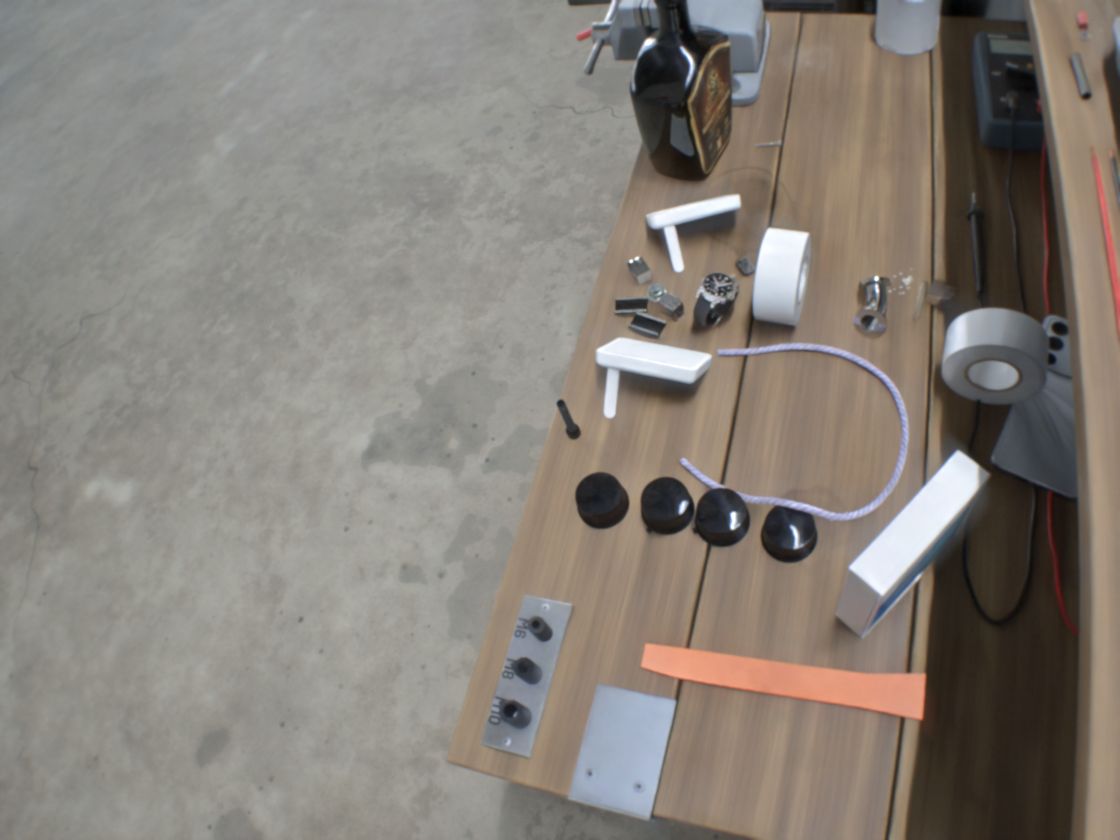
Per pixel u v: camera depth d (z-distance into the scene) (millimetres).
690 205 727
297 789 1355
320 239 2134
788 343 676
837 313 681
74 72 3273
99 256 2382
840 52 868
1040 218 685
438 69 2457
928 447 598
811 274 709
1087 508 290
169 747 1448
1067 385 587
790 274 623
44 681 1591
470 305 1871
